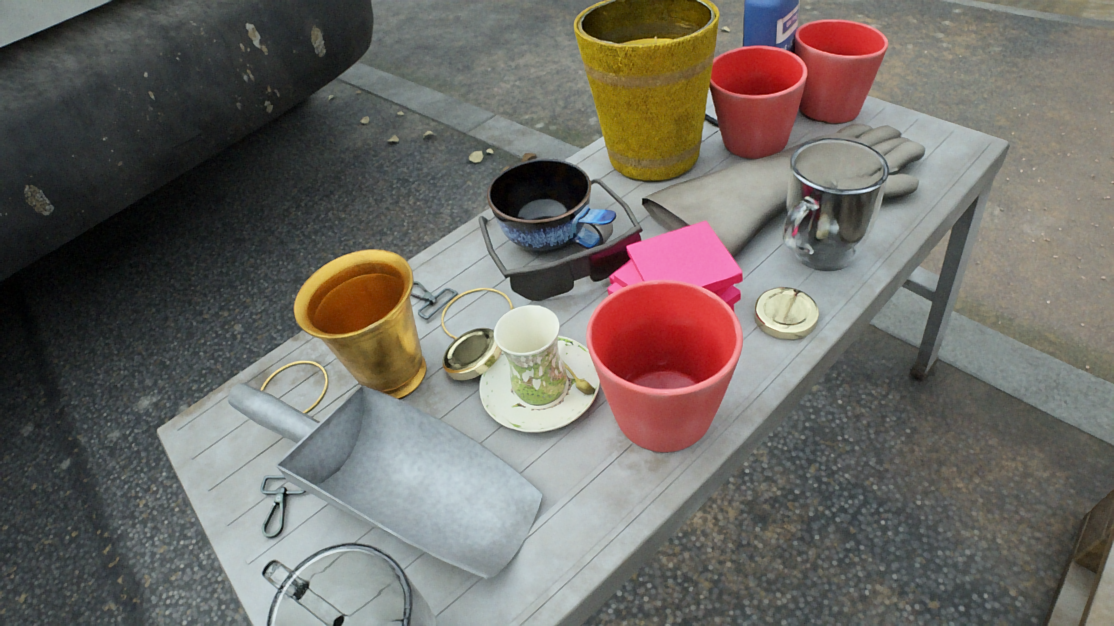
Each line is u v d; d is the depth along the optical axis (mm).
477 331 589
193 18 1181
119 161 1179
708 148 762
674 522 466
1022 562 819
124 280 1678
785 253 617
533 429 510
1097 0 1907
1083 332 1058
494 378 558
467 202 1642
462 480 495
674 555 928
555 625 414
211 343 1431
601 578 430
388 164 1844
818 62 704
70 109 1085
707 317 476
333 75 1511
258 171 1963
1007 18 1916
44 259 1843
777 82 723
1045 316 1097
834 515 923
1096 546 745
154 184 1285
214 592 998
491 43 2345
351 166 1875
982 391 1017
